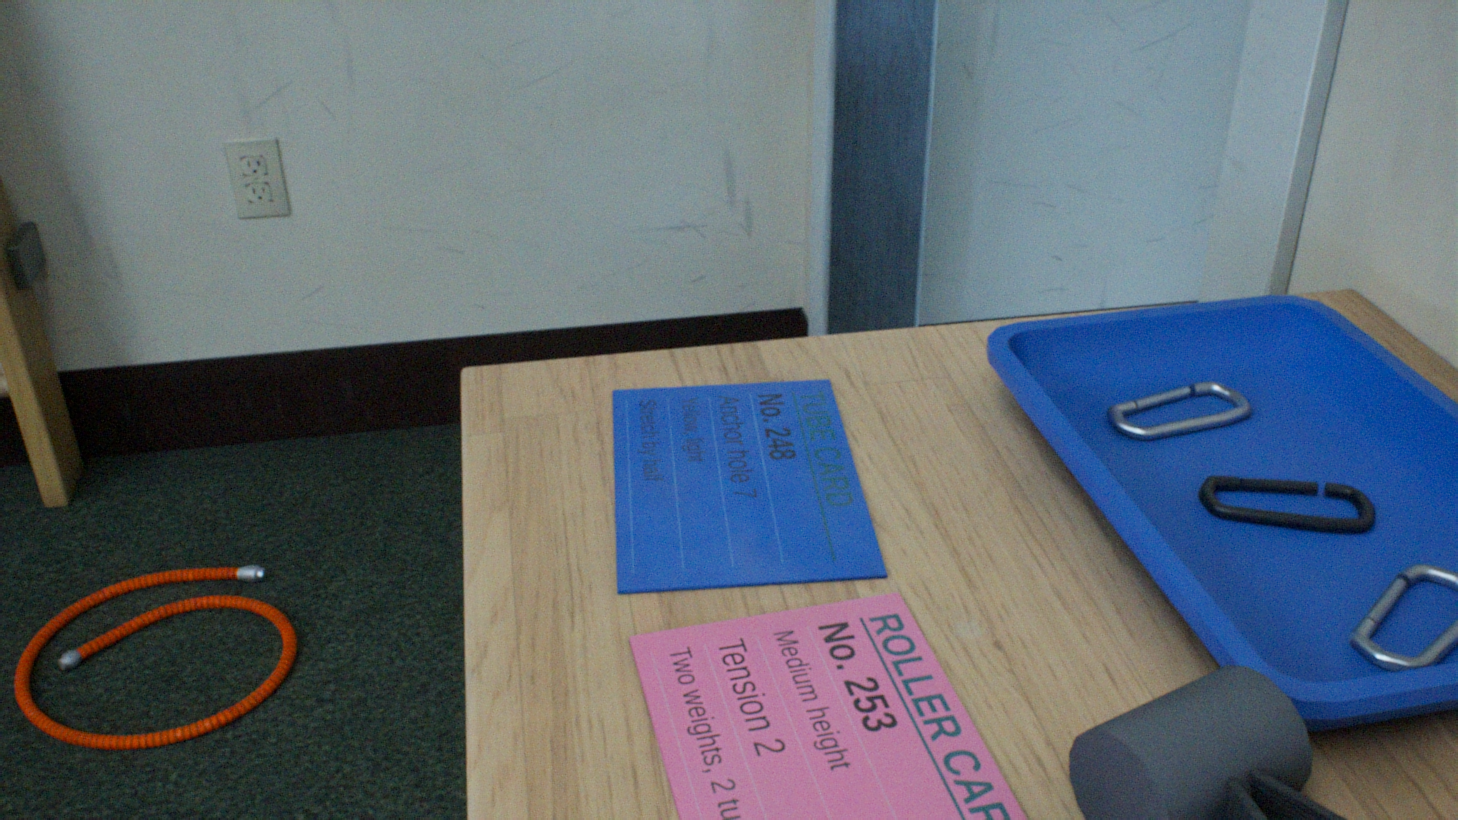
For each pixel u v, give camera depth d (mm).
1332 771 442
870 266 1975
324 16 1856
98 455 2112
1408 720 462
